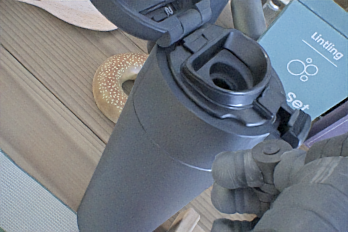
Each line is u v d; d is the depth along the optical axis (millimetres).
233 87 134
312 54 331
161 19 124
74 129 312
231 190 101
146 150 131
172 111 110
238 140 110
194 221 267
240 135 108
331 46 316
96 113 332
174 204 162
